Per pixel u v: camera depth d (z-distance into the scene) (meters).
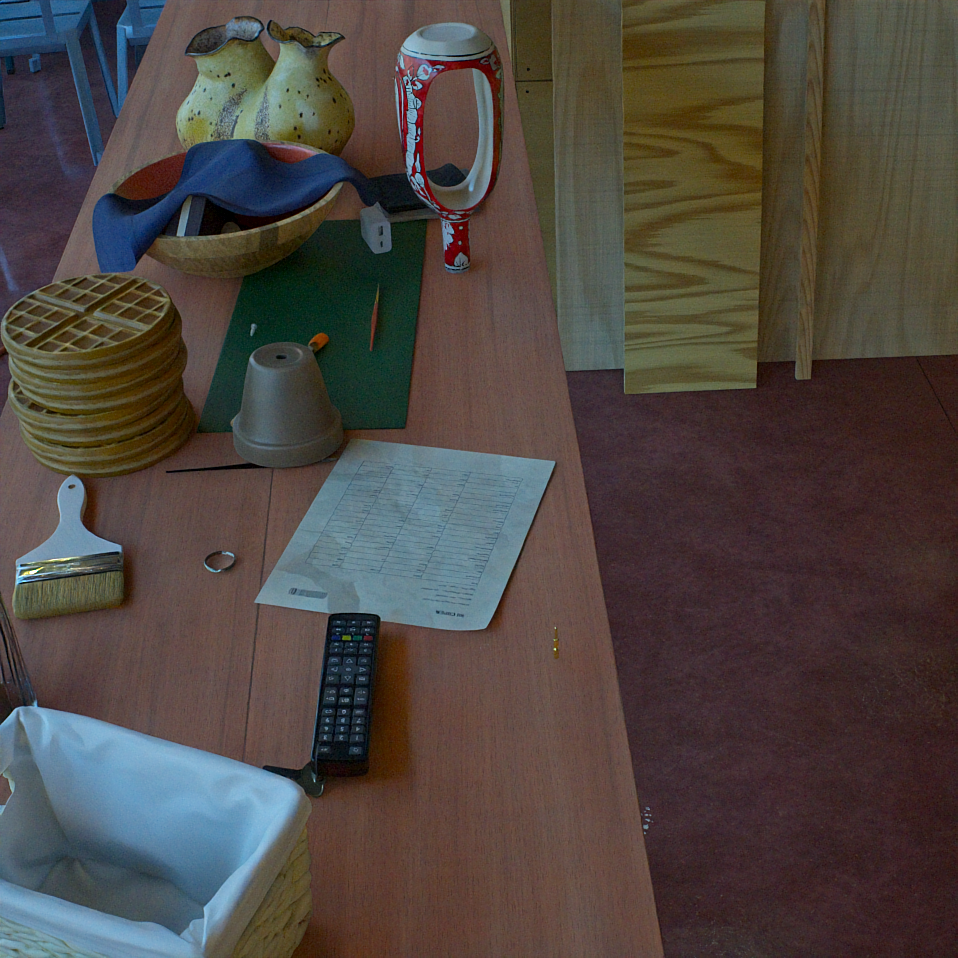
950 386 3.764
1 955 1.065
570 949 1.123
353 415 1.707
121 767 1.105
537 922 1.145
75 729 1.110
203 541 1.533
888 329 3.839
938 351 3.877
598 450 3.574
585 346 3.823
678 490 3.441
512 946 1.127
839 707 2.872
